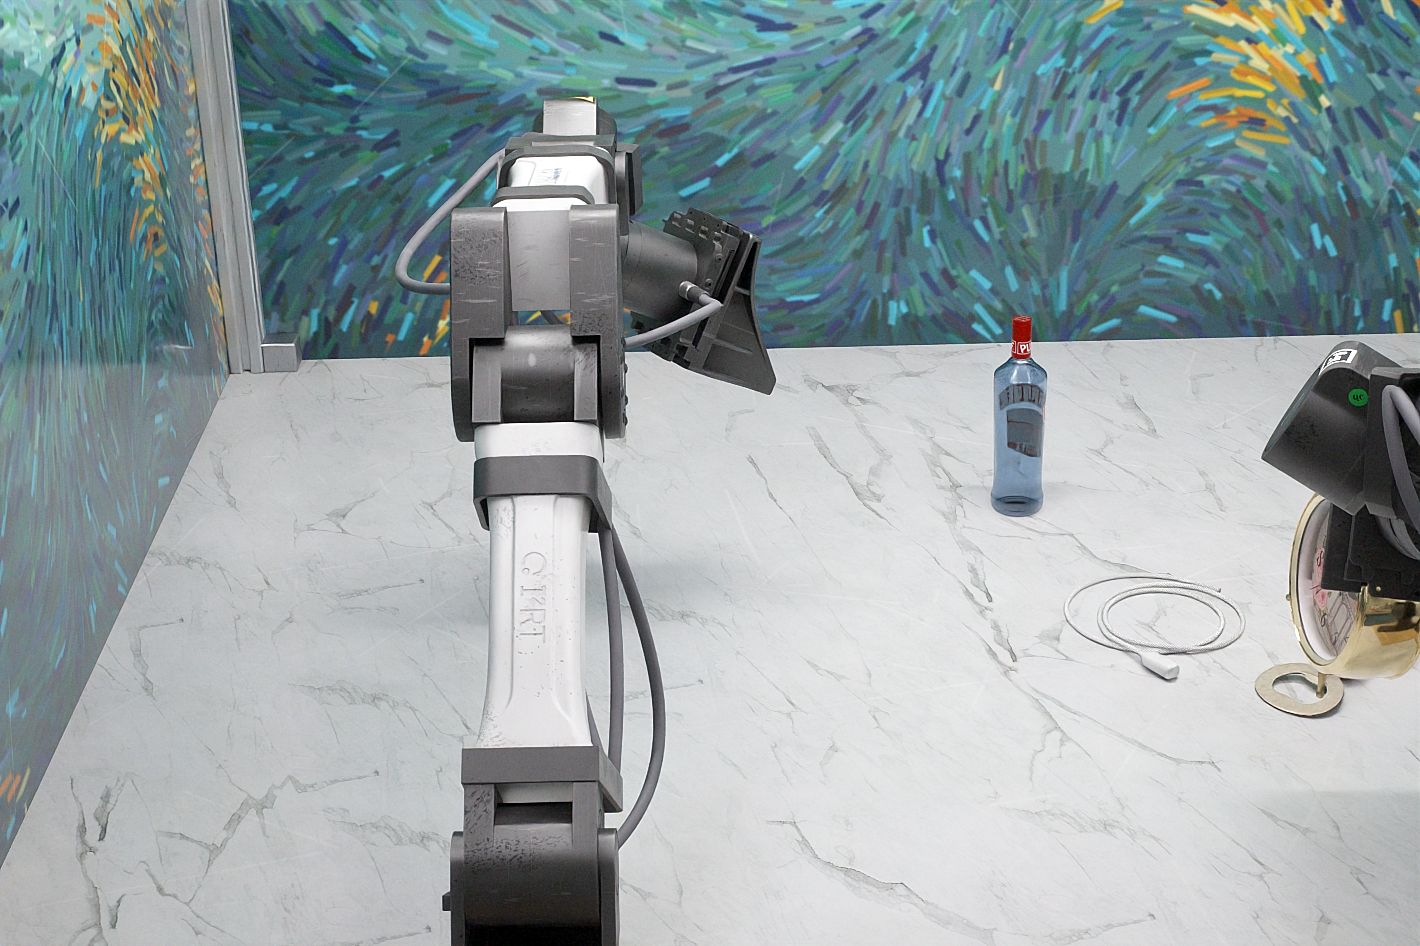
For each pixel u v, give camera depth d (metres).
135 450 1.807
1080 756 1.542
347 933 1.394
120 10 1.793
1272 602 1.716
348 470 1.958
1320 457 1.167
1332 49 2.043
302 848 1.473
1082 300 2.142
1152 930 1.375
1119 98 2.062
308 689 1.645
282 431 2.031
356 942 1.386
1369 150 2.081
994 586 1.749
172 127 1.949
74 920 1.413
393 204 2.107
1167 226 2.112
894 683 1.630
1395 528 1.201
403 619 1.730
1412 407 1.122
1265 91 2.059
